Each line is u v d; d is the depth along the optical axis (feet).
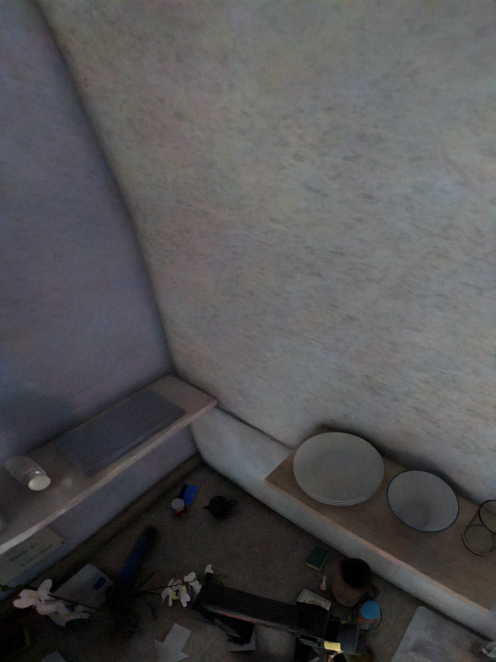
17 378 2.161
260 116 1.368
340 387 2.246
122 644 2.844
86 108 1.895
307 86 1.212
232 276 2.114
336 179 1.366
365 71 1.097
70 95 1.850
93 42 1.628
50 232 1.976
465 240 1.258
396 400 2.051
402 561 1.858
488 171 1.074
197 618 2.057
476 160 1.073
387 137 1.169
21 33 1.680
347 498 2.019
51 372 2.324
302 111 1.269
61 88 1.819
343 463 2.264
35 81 1.749
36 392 2.297
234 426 3.390
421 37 0.990
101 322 2.479
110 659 2.745
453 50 0.969
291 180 1.475
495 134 1.013
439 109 1.049
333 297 1.814
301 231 1.635
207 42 1.328
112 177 2.109
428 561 1.871
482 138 1.033
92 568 3.181
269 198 1.598
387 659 3.072
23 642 2.707
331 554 3.852
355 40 1.072
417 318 1.625
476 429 1.847
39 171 1.851
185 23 1.340
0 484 2.185
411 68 1.033
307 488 2.029
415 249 1.397
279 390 2.634
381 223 1.397
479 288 1.356
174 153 1.731
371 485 2.118
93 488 2.291
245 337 2.451
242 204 1.705
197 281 2.334
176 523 3.869
